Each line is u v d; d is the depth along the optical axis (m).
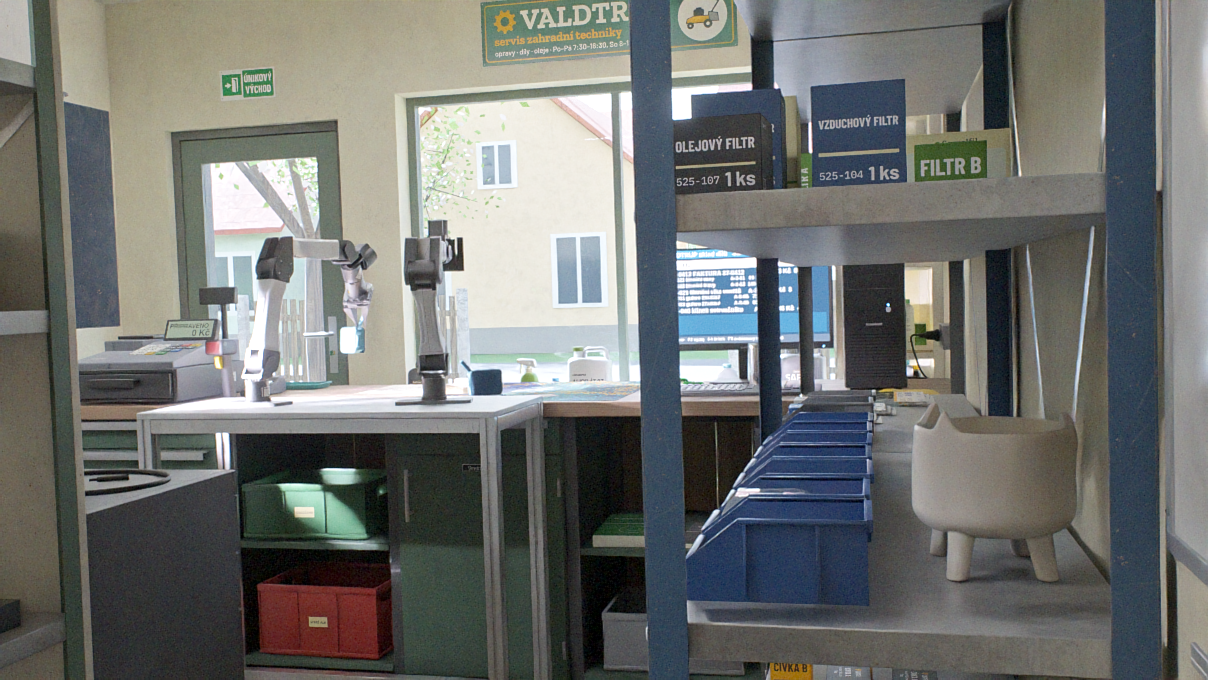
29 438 1.668
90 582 1.680
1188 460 0.778
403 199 5.522
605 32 5.189
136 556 1.782
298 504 3.440
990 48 1.813
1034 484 1.036
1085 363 1.232
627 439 3.763
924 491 1.088
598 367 5.069
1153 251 0.859
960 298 2.799
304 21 5.536
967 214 0.891
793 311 3.488
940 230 1.060
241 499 3.494
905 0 1.650
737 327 3.528
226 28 5.634
